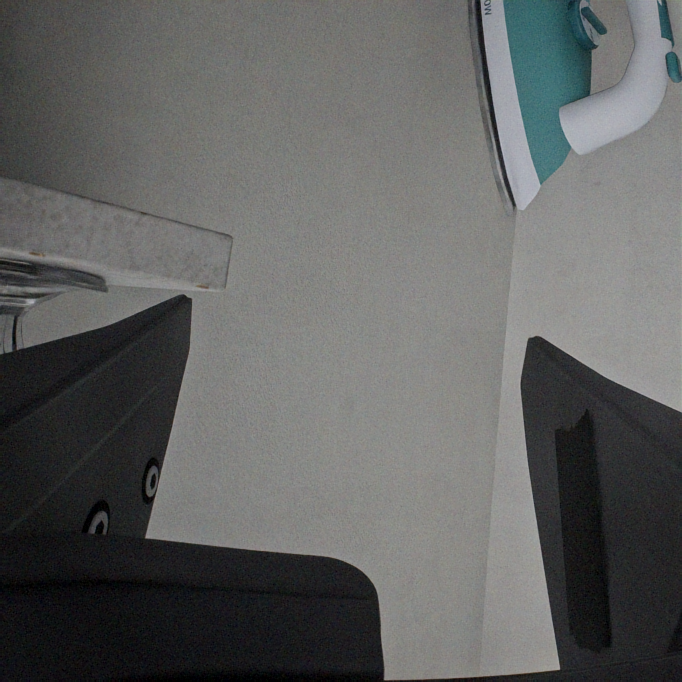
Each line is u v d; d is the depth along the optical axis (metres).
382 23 0.534
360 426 0.499
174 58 0.352
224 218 0.392
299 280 0.450
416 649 0.532
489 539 0.657
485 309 0.671
